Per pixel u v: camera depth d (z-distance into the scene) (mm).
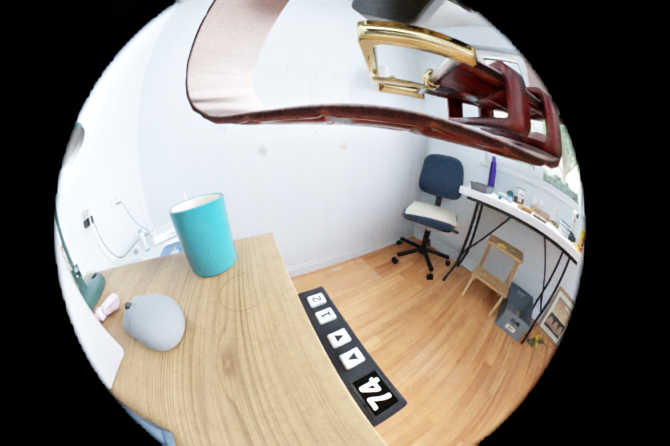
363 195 1231
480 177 889
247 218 935
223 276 188
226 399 59
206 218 158
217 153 717
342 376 104
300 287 1136
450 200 1239
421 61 877
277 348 109
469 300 812
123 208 377
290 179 956
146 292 132
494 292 777
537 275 386
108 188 252
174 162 615
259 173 864
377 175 1213
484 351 423
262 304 152
